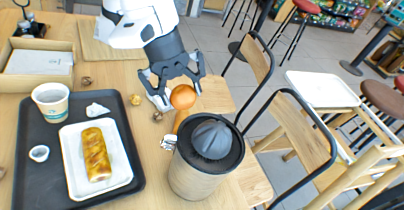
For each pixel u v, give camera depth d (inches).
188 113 28.87
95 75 30.90
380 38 121.20
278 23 156.08
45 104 21.33
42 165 20.70
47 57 29.04
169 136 21.40
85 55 32.41
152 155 24.95
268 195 38.26
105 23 34.03
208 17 127.49
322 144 31.82
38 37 30.99
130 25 13.74
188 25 113.11
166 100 19.14
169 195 22.39
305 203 59.91
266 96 89.54
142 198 21.43
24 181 19.35
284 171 65.52
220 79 57.97
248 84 91.73
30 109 24.29
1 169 19.01
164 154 25.49
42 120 23.81
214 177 18.29
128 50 36.22
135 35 13.03
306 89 43.23
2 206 17.83
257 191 38.19
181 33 105.19
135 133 26.30
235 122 52.08
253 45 49.56
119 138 24.34
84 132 22.82
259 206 55.44
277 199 38.05
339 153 33.82
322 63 129.75
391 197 46.75
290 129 37.52
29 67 27.08
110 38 13.94
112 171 22.19
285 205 57.73
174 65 17.67
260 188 38.78
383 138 40.32
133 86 31.58
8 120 22.88
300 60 123.44
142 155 24.59
